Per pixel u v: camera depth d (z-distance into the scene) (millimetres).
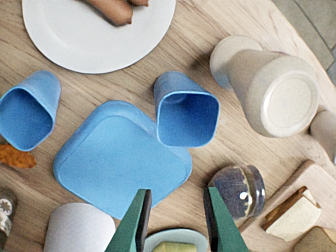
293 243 581
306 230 564
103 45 322
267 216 496
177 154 393
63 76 340
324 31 1295
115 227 482
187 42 343
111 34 318
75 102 359
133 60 328
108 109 350
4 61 315
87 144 364
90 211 433
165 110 358
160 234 484
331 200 527
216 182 401
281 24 345
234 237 70
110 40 321
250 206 377
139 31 319
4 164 388
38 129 299
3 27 293
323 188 498
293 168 478
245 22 339
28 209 437
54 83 314
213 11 327
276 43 358
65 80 343
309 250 538
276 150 449
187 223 502
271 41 356
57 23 299
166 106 368
